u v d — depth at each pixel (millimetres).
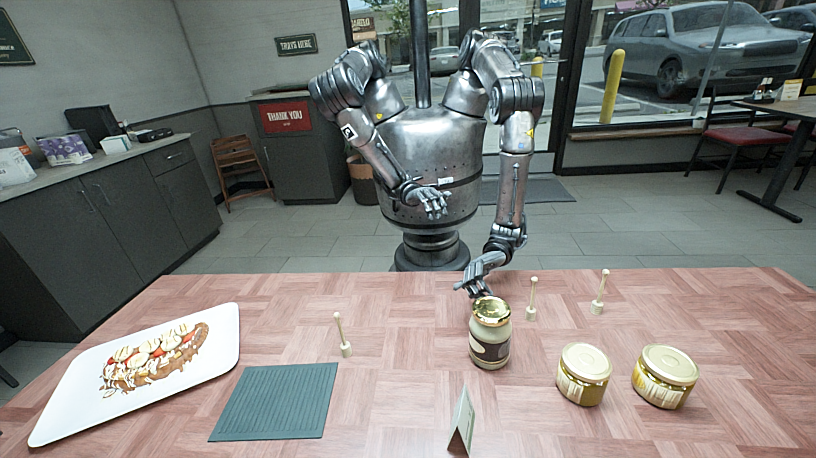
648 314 658
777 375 523
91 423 542
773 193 2382
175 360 638
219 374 604
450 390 552
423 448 476
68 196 1728
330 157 3097
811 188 2661
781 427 456
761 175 2965
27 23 1993
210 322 750
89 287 1819
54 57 2126
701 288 709
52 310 1710
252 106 2846
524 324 666
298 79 3256
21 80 1959
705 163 3143
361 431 506
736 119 2953
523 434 480
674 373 466
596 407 505
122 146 2061
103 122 2134
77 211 1768
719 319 631
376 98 920
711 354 566
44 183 1610
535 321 670
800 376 518
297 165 3073
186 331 679
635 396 514
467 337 650
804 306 640
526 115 637
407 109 958
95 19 2379
